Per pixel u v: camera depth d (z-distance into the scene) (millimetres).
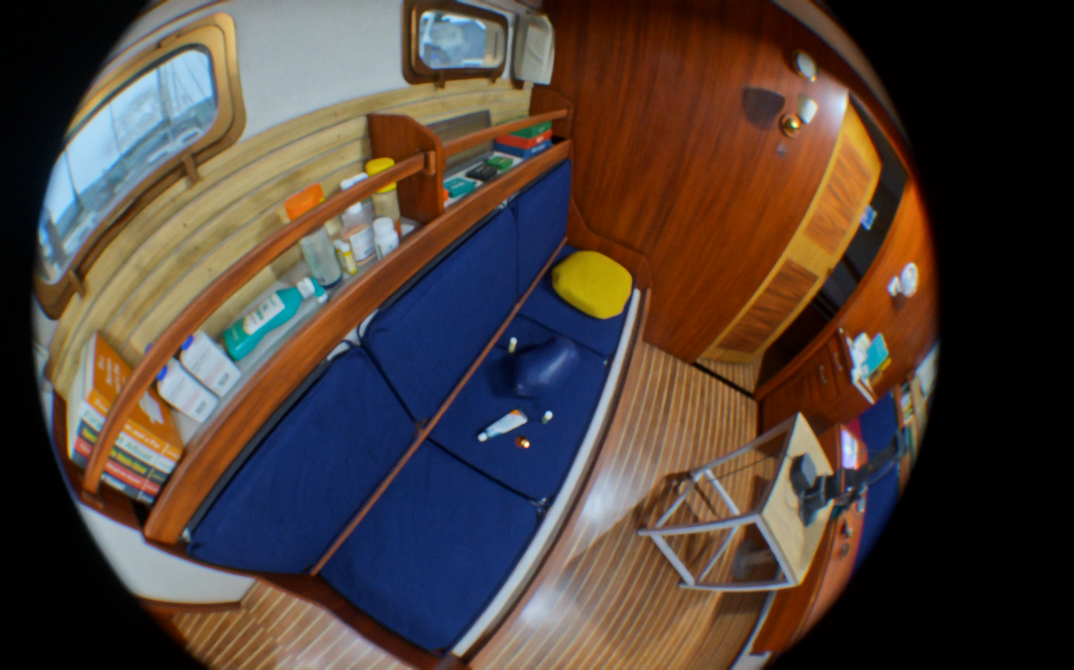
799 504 299
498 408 871
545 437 812
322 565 464
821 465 353
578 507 697
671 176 970
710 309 1222
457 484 707
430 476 714
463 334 786
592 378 960
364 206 538
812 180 509
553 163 1035
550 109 1045
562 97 980
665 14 494
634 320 1263
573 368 896
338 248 482
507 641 576
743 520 395
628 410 1326
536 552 636
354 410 484
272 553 317
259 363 369
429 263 601
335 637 472
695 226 1036
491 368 965
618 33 666
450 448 781
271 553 315
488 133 616
